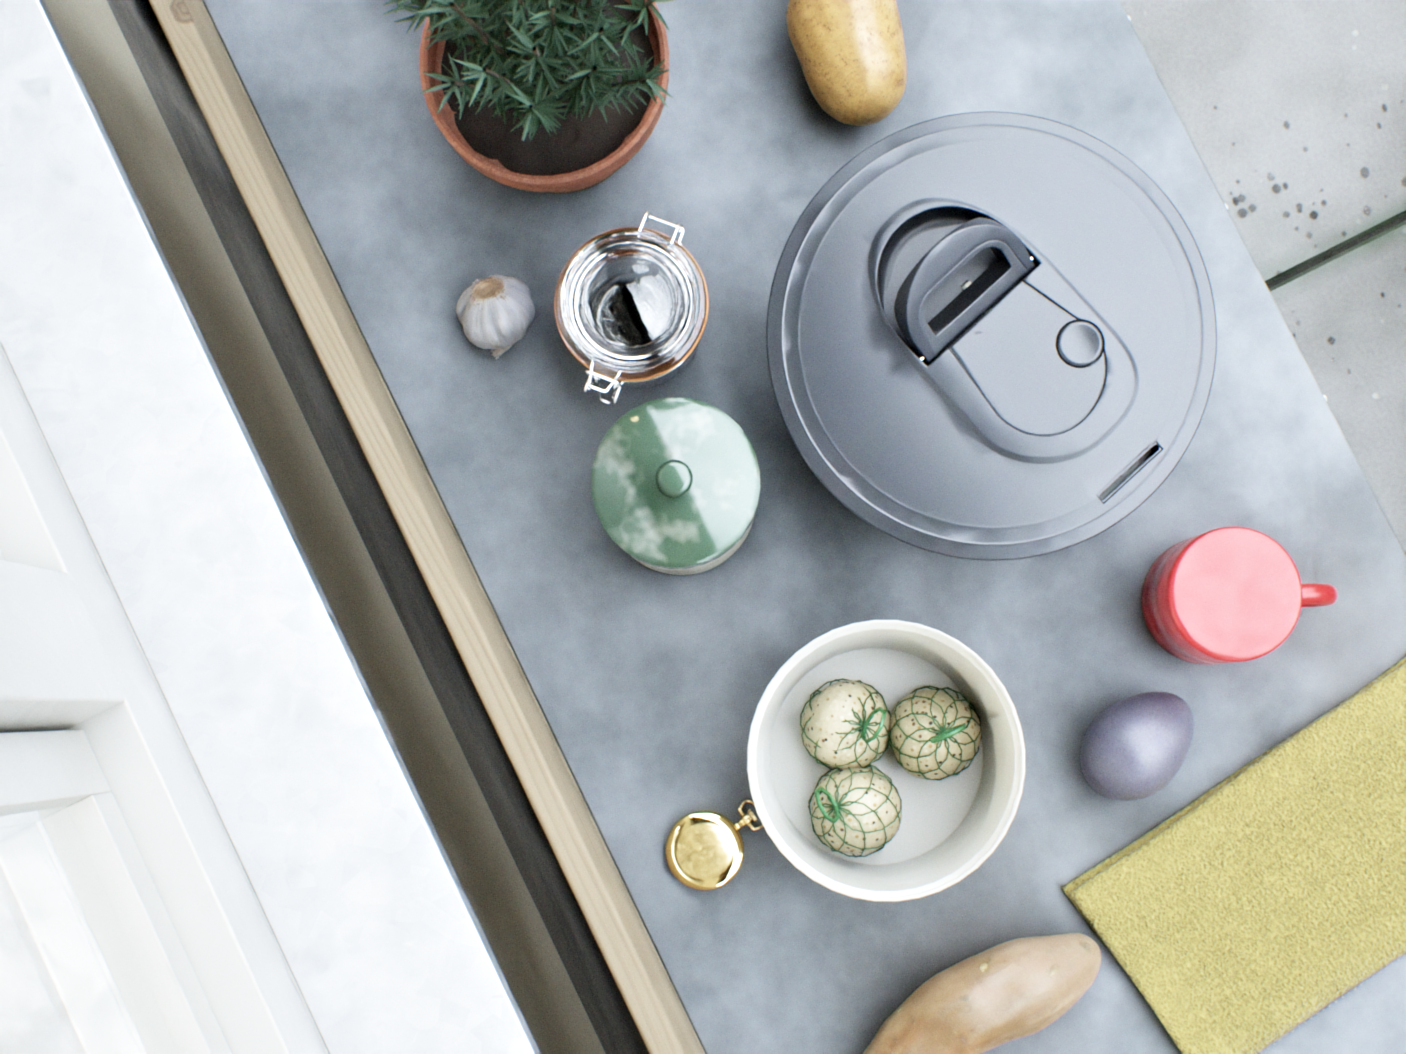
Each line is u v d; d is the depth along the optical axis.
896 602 1.438
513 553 1.447
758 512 1.445
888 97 1.415
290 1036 1.255
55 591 1.219
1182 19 2.340
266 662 1.334
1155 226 1.319
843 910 1.423
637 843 1.430
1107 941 1.407
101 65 1.789
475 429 1.454
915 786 1.426
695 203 1.463
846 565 1.441
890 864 1.419
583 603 1.443
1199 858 1.411
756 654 1.438
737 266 1.459
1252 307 1.448
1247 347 1.446
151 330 1.352
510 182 1.344
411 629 1.999
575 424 1.453
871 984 1.419
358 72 1.475
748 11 1.472
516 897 1.845
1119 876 1.410
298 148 1.472
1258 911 1.408
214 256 1.902
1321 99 2.329
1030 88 1.463
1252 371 1.445
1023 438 1.303
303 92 1.475
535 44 1.216
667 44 1.339
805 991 1.420
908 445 1.308
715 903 1.426
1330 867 1.409
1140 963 1.405
